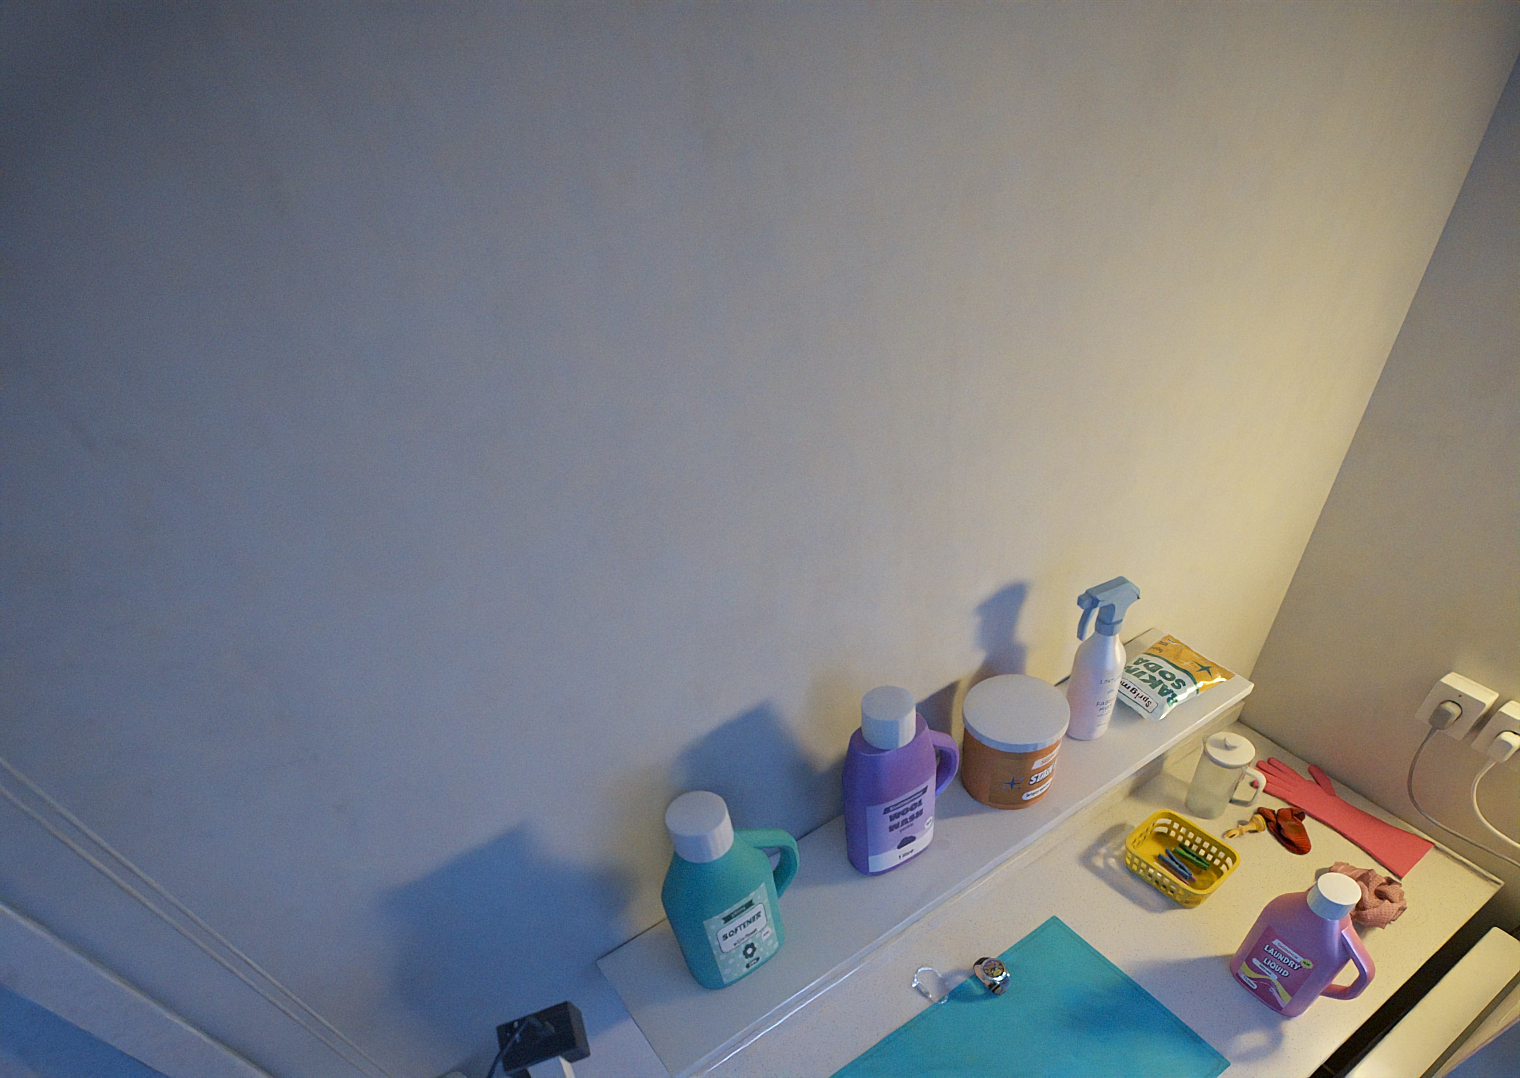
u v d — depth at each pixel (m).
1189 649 1.217
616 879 0.881
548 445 0.563
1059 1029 1.327
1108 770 1.092
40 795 0.480
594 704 0.721
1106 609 0.985
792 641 0.821
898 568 0.850
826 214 0.581
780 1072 1.304
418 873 0.717
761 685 0.833
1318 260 0.962
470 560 0.578
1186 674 1.154
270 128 0.394
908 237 0.630
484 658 0.631
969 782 1.055
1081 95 0.645
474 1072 0.936
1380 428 1.263
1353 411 1.247
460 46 0.417
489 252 0.476
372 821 0.658
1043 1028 1.329
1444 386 1.171
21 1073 0.625
